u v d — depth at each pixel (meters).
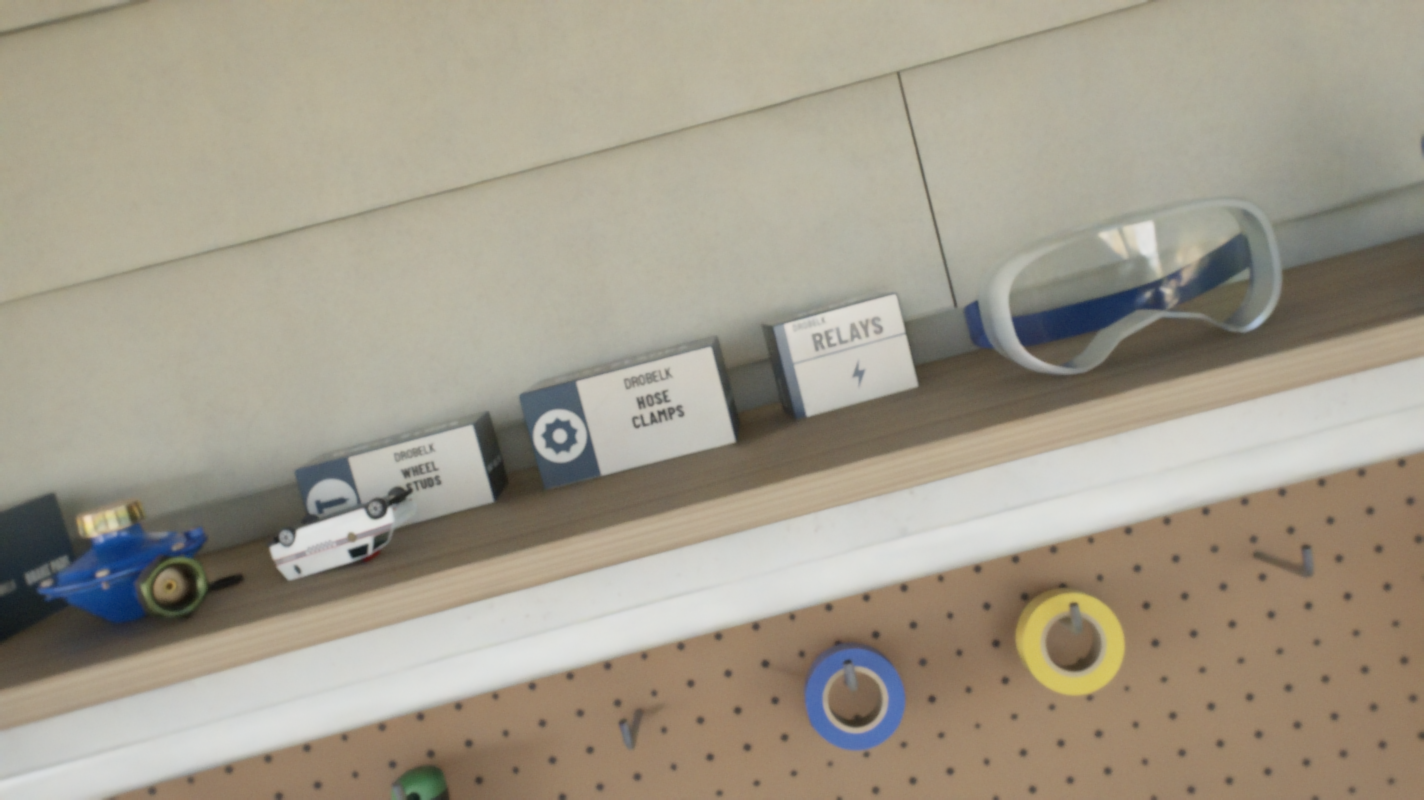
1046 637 0.820
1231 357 0.602
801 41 0.835
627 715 0.820
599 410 0.731
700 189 0.849
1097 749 0.828
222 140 0.836
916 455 0.587
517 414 0.854
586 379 0.729
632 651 0.651
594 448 0.733
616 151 0.848
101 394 0.853
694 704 0.820
